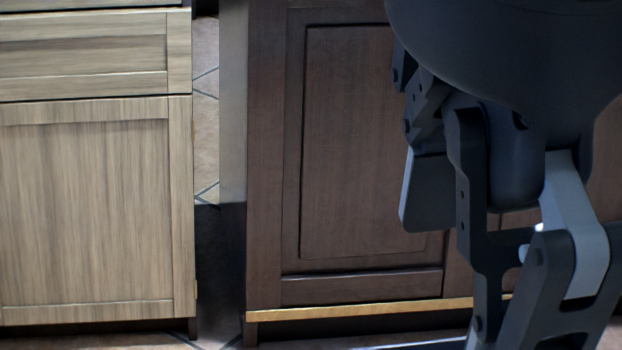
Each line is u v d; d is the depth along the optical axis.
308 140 2.310
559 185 0.310
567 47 0.287
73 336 2.574
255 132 2.274
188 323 2.559
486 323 0.347
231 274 2.791
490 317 0.347
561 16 0.281
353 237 2.432
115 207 2.381
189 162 2.352
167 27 2.210
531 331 0.316
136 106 2.277
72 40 2.198
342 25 2.213
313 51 2.222
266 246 2.399
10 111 2.241
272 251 2.407
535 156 0.310
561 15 0.280
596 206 2.487
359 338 2.609
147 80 2.255
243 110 2.320
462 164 0.332
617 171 2.453
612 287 0.308
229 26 2.551
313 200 2.376
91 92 2.249
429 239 2.478
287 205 2.388
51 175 2.325
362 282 2.484
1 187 2.321
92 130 2.293
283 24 2.177
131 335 2.587
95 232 2.401
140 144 2.323
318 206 2.384
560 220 0.304
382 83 2.275
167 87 2.269
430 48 0.303
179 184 2.372
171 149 2.332
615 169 2.449
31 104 2.241
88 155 2.317
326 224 2.407
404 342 2.601
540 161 0.310
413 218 0.431
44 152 2.299
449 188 0.423
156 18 2.198
